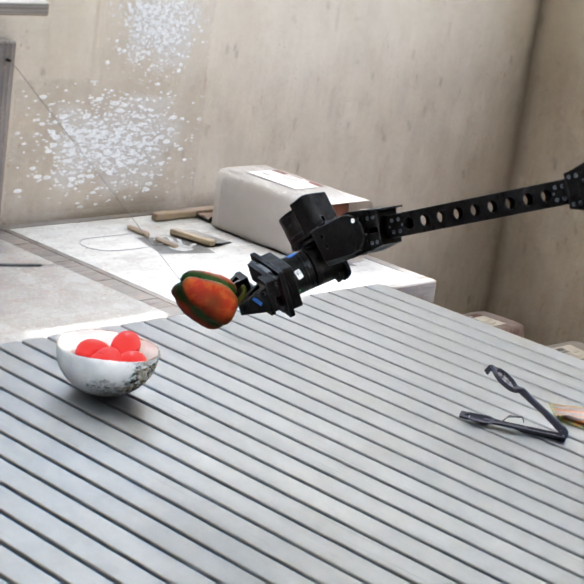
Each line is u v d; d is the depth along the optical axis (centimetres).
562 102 517.2
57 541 208.6
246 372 280.0
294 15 442.0
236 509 225.5
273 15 436.4
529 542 228.5
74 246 379.2
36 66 386.0
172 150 424.7
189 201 434.3
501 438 266.4
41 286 345.7
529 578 217.3
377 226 229.0
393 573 214.1
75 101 397.4
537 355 312.1
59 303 336.3
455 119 504.8
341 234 231.6
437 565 217.2
